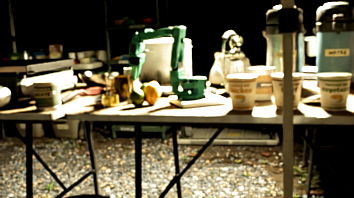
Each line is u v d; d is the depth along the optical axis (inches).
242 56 69.32
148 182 106.62
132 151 135.42
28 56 154.86
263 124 49.56
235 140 137.25
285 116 38.83
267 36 65.10
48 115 53.15
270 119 45.61
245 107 48.57
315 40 92.36
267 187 100.73
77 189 104.60
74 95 62.03
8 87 58.72
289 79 38.21
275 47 63.68
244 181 105.01
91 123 166.46
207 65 368.16
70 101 61.92
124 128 151.23
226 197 95.68
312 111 46.62
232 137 145.33
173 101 55.42
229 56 68.74
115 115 50.53
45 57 166.10
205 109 50.71
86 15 669.83
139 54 57.06
